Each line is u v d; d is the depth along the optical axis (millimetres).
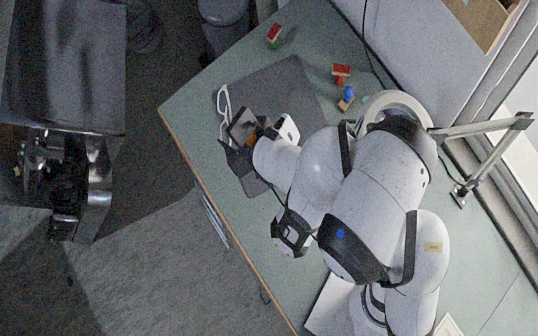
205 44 2257
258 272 1236
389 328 828
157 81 2323
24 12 1460
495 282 1207
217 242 2053
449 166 1328
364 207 576
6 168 1555
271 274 1232
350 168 621
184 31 2421
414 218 586
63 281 1986
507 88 1070
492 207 1262
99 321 1930
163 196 2124
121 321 1933
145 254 2034
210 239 2058
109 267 2012
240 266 2018
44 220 2082
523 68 981
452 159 1333
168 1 2491
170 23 2440
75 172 1699
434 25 1146
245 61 1446
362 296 1073
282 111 1385
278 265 1240
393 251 592
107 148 1587
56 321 1922
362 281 588
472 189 1304
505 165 1221
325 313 1180
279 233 913
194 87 1418
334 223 588
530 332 1150
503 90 1088
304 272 1233
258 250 1254
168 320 1938
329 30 1484
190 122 1379
